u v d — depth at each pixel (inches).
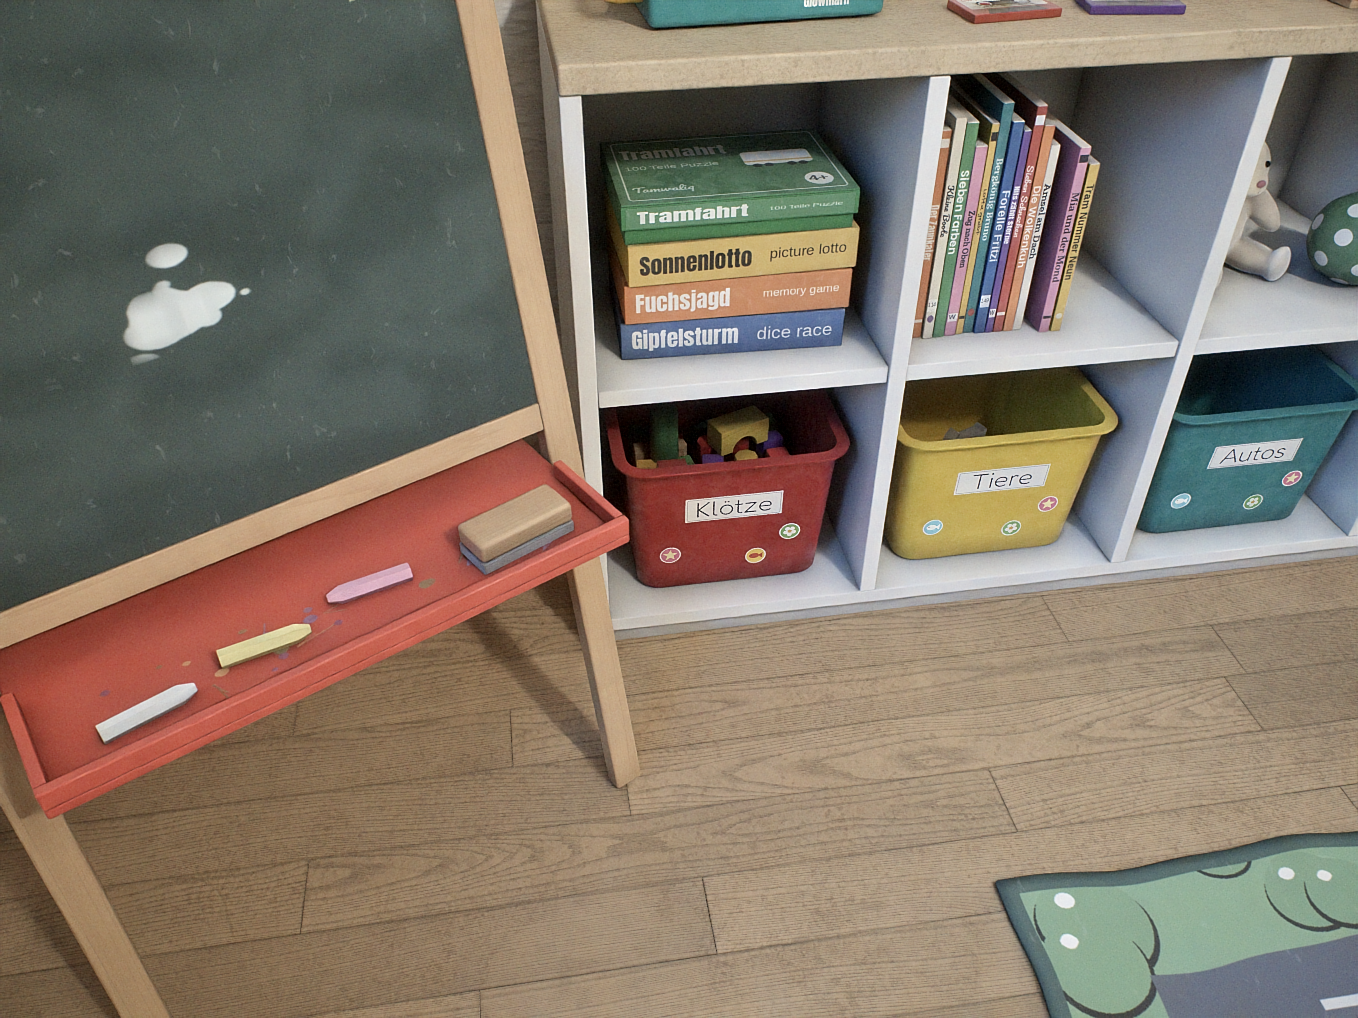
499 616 63.00
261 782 54.02
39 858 37.66
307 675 35.05
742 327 51.89
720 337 52.08
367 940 47.52
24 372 32.74
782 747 55.60
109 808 52.86
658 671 59.66
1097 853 50.76
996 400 70.03
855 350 52.88
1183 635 61.65
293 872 50.12
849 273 51.03
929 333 53.52
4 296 31.81
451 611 37.54
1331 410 58.64
